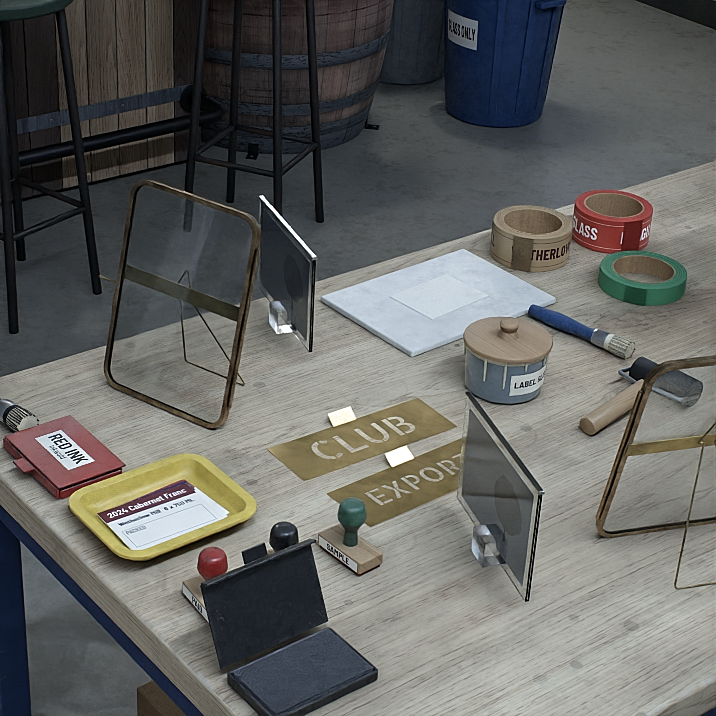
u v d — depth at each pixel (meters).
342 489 1.627
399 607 1.468
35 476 1.612
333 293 1.984
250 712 1.338
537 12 4.678
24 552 2.926
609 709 1.363
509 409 1.780
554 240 2.064
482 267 2.067
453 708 1.354
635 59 5.475
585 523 1.597
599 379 1.847
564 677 1.395
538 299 1.996
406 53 5.085
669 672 1.408
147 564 1.506
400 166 4.570
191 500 1.585
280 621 1.397
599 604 1.486
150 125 4.169
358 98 4.613
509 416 1.767
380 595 1.482
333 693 1.349
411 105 4.995
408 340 1.889
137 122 4.331
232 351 1.680
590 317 1.979
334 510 1.596
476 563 1.531
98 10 4.112
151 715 1.963
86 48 4.143
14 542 1.813
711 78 5.343
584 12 5.907
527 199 4.411
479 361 1.772
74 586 1.645
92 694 2.607
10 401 1.703
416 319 1.936
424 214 4.293
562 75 5.301
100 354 1.842
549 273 2.079
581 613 1.473
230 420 1.732
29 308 3.732
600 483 1.661
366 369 1.842
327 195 4.371
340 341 1.896
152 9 4.210
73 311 3.730
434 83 5.177
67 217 3.653
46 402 1.746
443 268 2.059
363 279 2.039
